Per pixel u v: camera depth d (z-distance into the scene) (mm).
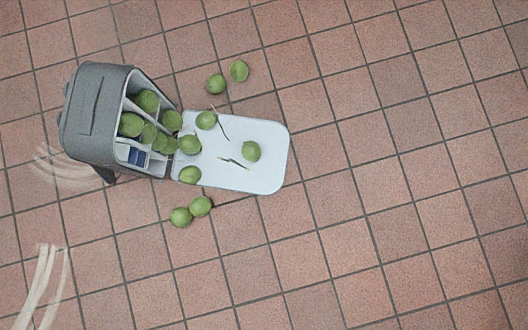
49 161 1103
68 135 732
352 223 1038
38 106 1128
